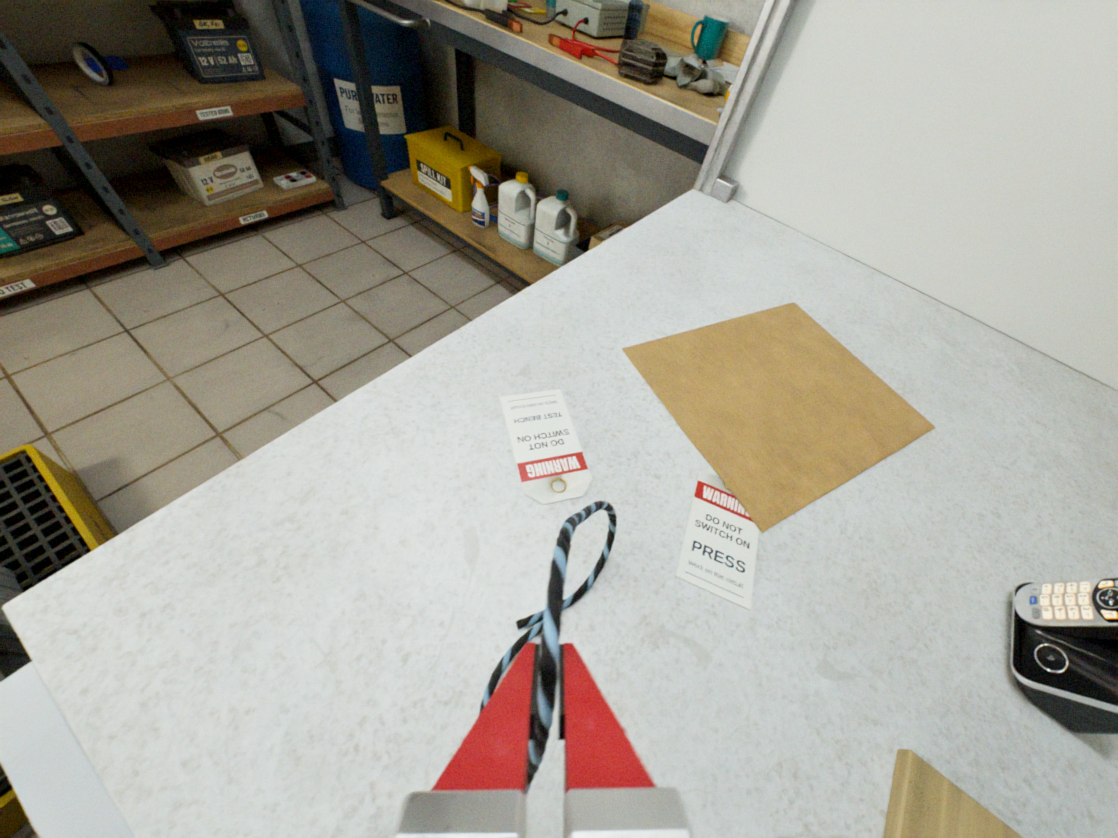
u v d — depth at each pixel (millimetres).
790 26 671
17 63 1071
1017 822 297
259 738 257
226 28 1420
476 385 457
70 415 1167
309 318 1542
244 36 1465
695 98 989
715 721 305
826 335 628
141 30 1501
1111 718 311
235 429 1229
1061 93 548
